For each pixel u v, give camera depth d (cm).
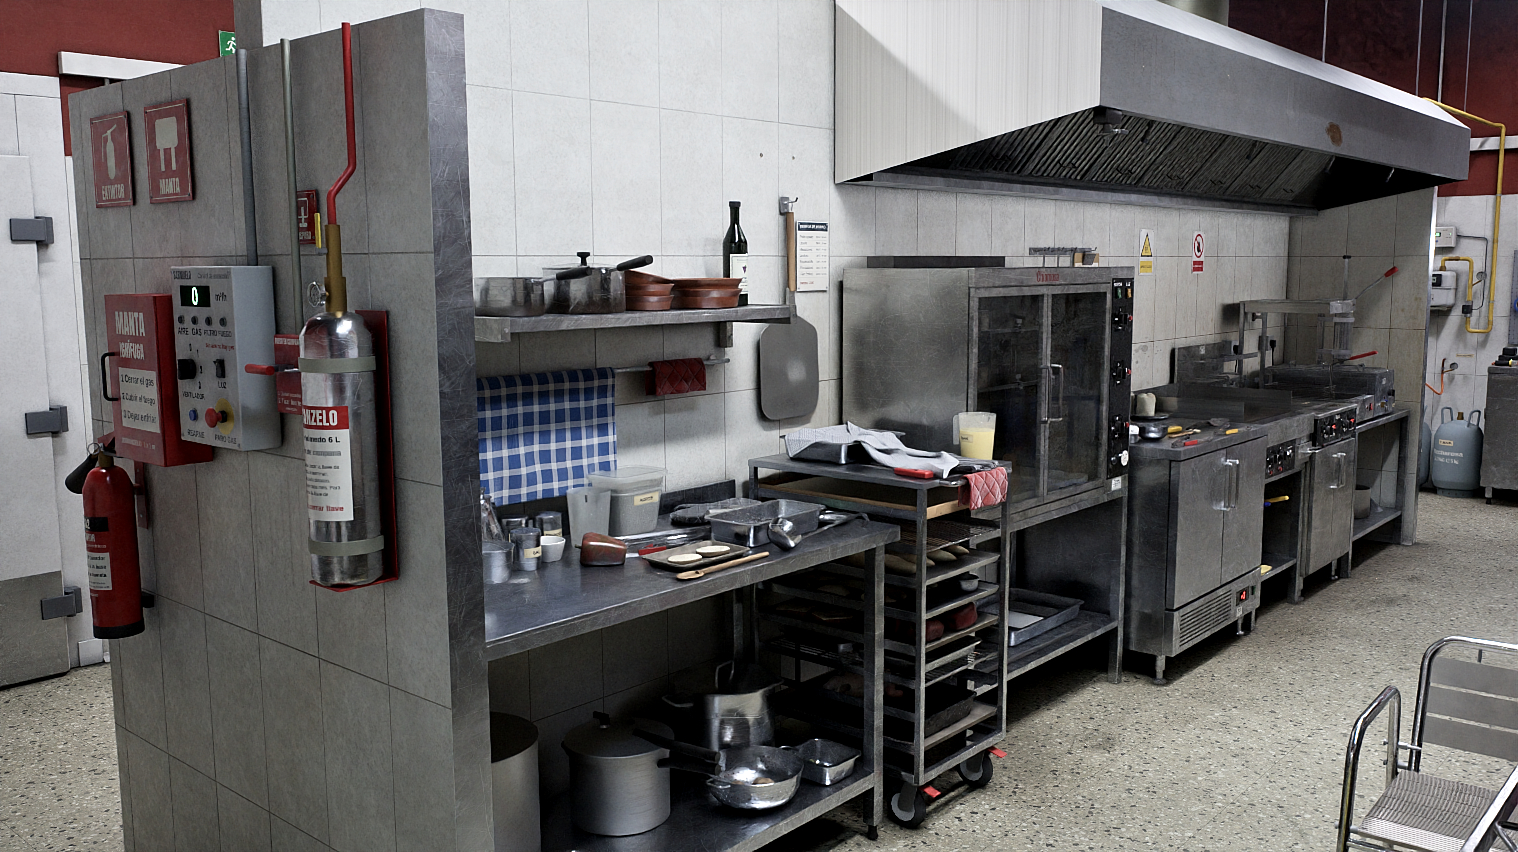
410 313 216.0
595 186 325.0
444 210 210.6
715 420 366.9
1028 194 470.9
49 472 473.9
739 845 298.8
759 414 381.5
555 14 310.7
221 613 276.3
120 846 341.4
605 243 329.2
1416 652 503.9
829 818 356.9
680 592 271.7
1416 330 682.6
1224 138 550.4
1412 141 572.3
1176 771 388.1
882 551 333.7
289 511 251.3
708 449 365.6
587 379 319.1
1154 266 586.9
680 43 343.9
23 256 461.1
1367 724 257.3
